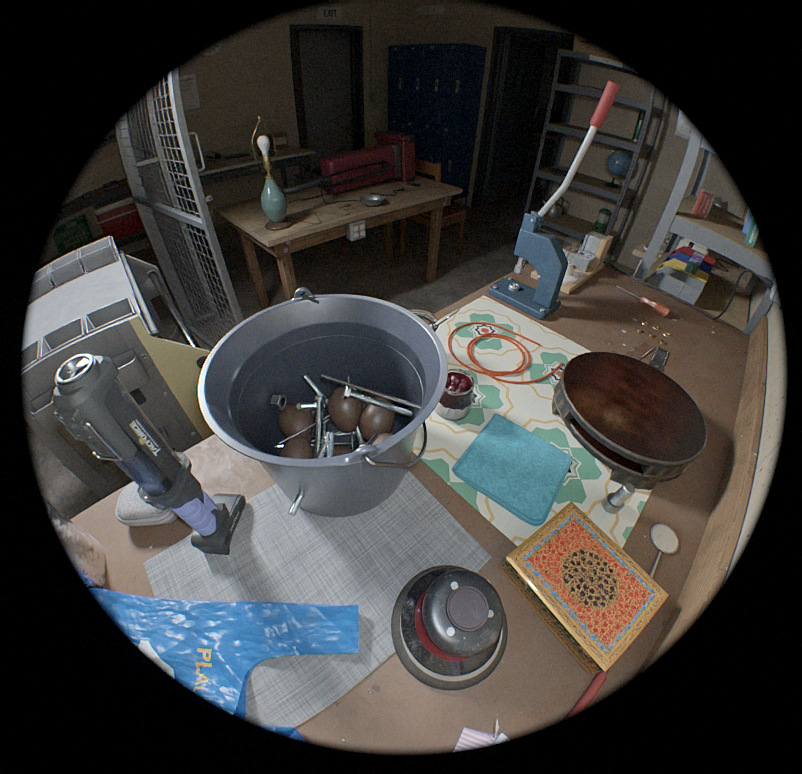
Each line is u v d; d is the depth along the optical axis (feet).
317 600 1.370
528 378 2.416
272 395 1.765
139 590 1.317
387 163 7.228
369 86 13.014
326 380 2.025
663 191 8.852
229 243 10.935
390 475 1.497
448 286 9.161
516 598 1.401
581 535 1.448
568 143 10.177
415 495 1.746
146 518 1.470
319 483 1.289
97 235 9.429
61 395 0.711
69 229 7.813
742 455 1.698
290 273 6.064
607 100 1.857
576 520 1.503
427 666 1.131
